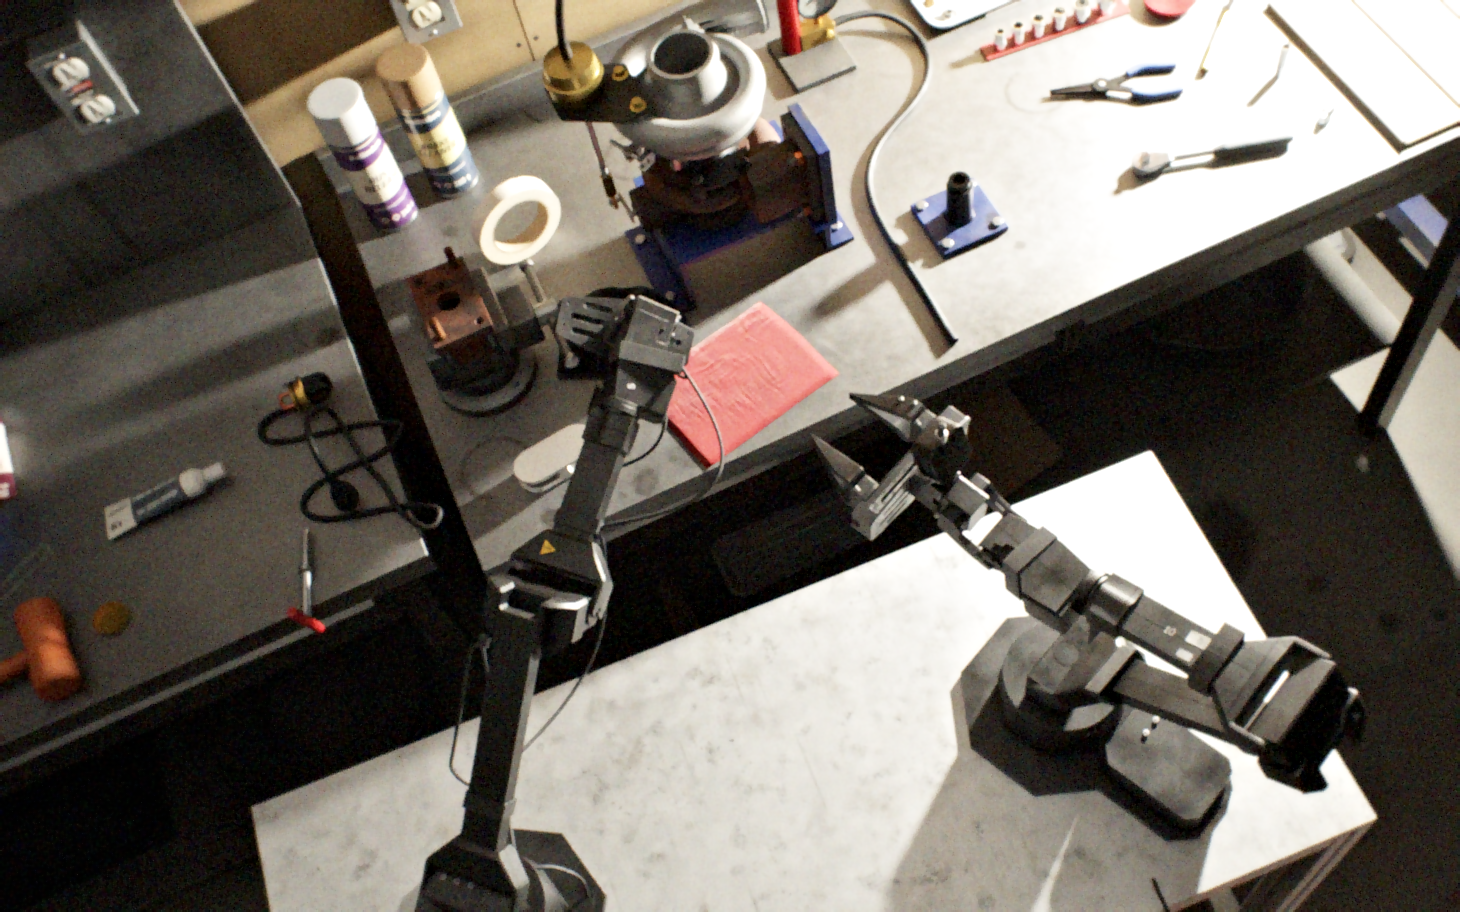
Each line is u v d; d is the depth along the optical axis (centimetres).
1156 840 148.7
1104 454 231.2
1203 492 253.5
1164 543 165.3
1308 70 182.1
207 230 186.9
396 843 157.6
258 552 163.6
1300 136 176.9
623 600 227.7
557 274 179.0
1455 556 242.3
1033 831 150.5
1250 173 174.9
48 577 165.0
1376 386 245.3
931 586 165.8
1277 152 176.1
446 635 182.9
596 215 183.2
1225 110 180.3
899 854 150.9
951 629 162.9
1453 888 216.0
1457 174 189.3
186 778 226.2
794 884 150.5
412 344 176.1
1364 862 219.3
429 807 159.2
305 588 159.1
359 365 176.8
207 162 178.6
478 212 172.6
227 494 168.0
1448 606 238.1
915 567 167.3
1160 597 162.0
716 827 154.5
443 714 226.8
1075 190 176.6
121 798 218.9
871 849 151.5
